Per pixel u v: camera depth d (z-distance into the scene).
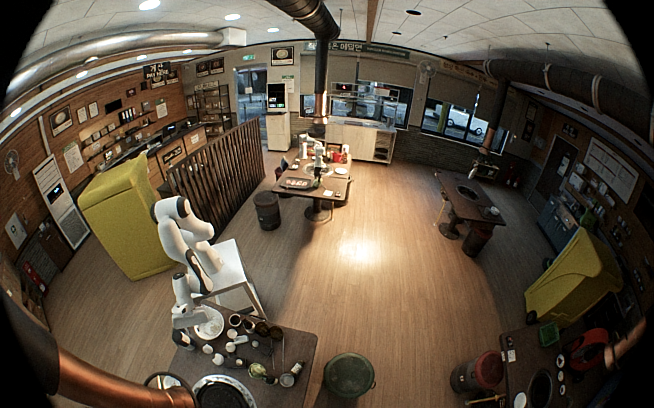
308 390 1.143
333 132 4.037
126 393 0.126
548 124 2.715
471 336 1.429
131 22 0.551
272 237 2.508
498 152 3.969
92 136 1.794
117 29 0.498
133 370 0.794
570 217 1.832
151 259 1.672
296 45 3.447
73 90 0.855
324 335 1.567
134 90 2.616
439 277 2.079
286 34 2.805
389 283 2.040
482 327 1.483
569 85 0.459
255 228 2.614
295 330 0.983
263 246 2.376
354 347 1.478
